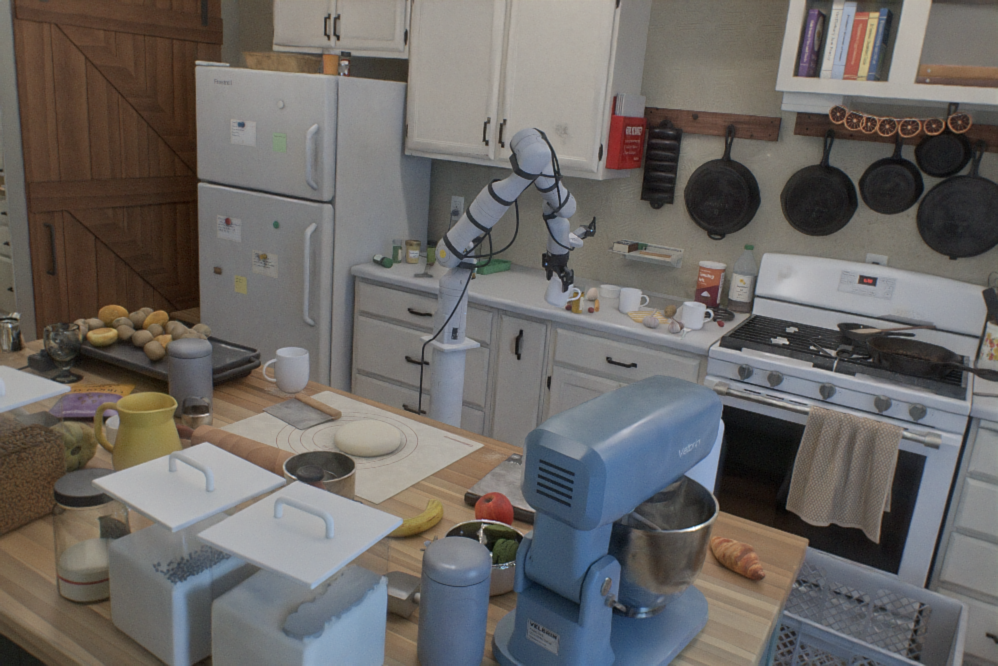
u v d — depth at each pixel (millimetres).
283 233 3381
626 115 3092
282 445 1697
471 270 2466
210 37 4123
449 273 2507
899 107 2818
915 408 2357
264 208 3409
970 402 2322
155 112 3944
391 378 3439
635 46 3137
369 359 3479
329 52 3210
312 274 3340
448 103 3382
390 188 3577
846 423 2396
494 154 3333
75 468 1509
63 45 3508
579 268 3572
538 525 1004
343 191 3316
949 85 2481
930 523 2399
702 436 1128
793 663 2136
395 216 3650
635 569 1089
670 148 3219
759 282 3087
